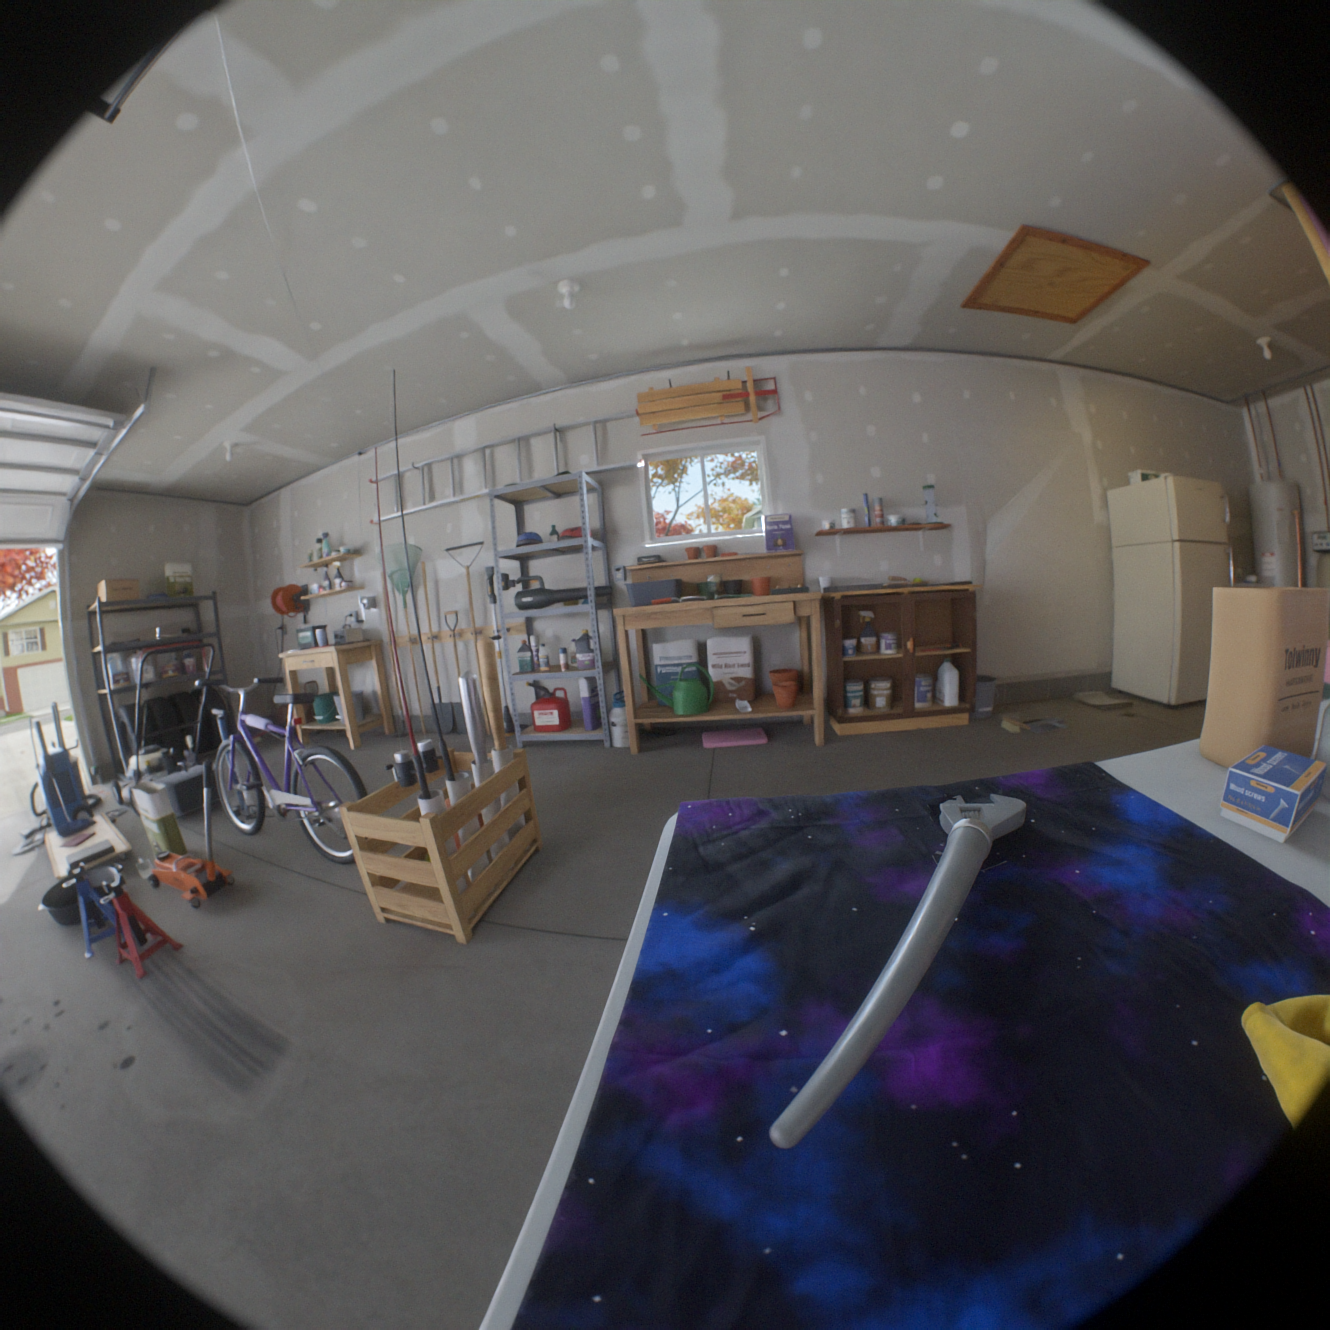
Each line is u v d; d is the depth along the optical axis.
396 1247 0.233
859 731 2.490
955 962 0.135
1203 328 1.098
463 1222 0.307
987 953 0.134
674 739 2.799
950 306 1.829
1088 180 0.653
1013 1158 0.051
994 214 1.054
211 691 2.910
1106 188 0.642
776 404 2.641
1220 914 0.085
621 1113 0.097
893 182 1.038
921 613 2.560
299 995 0.735
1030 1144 0.053
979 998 0.114
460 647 3.301
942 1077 0.088
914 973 0.109
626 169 1.070
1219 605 0.189
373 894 1.071
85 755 1.822
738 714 2.449
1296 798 0.086
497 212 1.197
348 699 3.025
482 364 2.372
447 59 0.478
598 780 2.214
